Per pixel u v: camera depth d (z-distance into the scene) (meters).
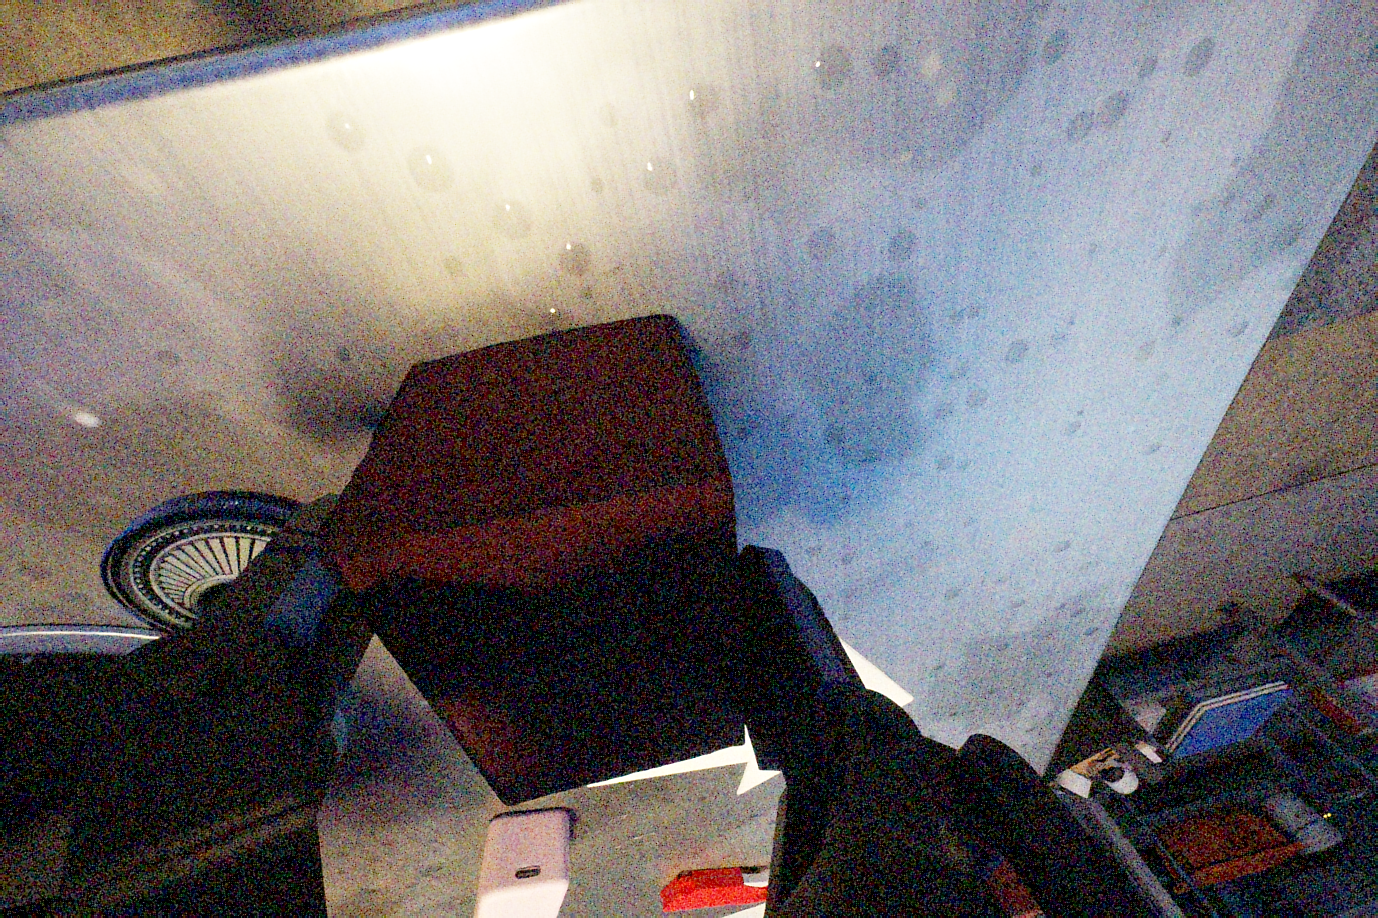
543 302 0.098
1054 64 0.092
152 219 0.081
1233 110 0.104
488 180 0.085
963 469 0.148
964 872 0.054
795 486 0.139
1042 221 0.109
